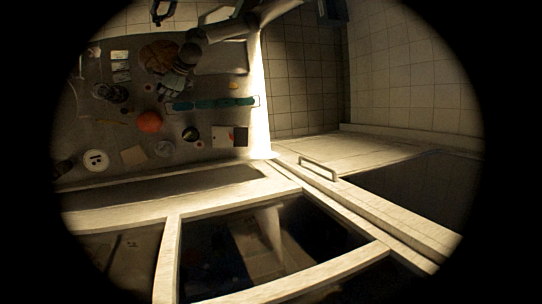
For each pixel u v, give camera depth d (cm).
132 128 77.8
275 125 196.0
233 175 109.0
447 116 119.5
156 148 79.3
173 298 34.3
